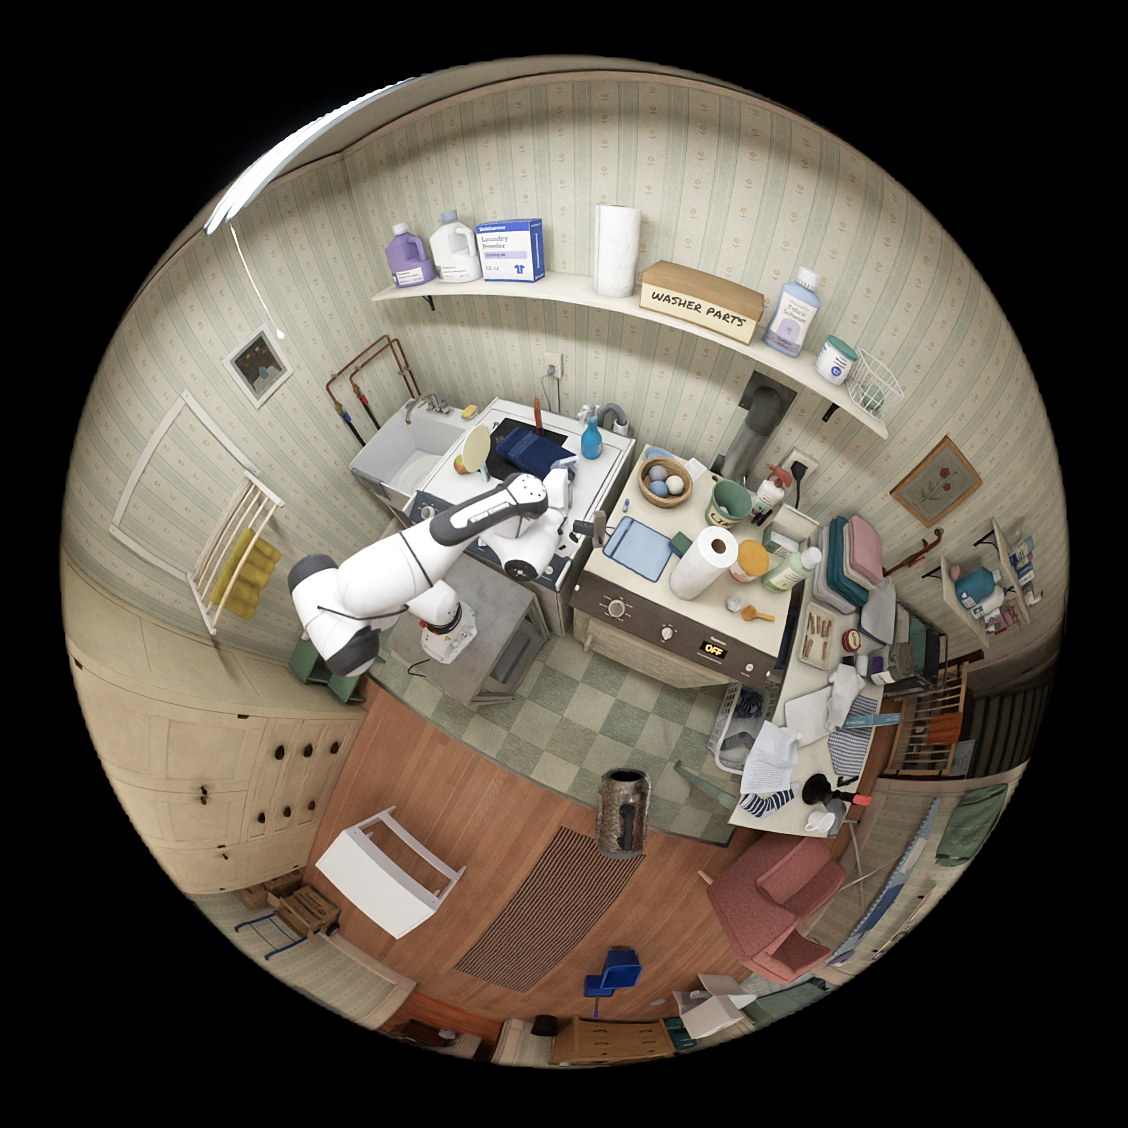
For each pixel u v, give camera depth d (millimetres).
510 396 1496
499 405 1366
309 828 1197
